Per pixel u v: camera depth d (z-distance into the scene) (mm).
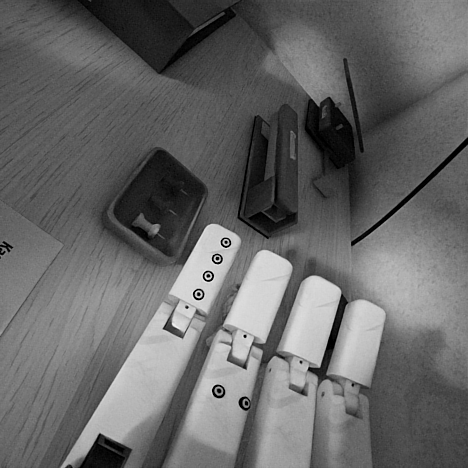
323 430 76
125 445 54
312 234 316
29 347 113
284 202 223
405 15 397
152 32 210
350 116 550
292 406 74
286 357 93
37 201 137
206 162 238
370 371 88
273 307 91
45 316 122
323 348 88
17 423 100
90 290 141
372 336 93
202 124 253
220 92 294
